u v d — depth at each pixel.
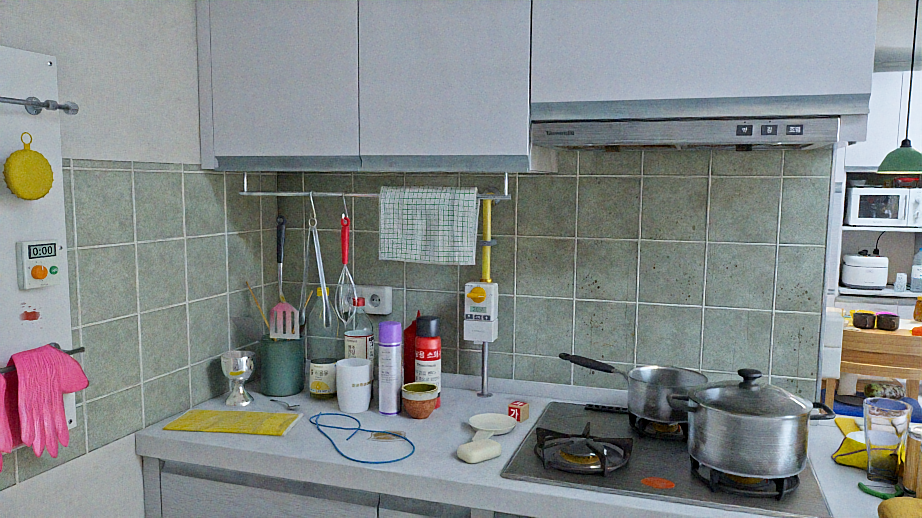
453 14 1.543
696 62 1.400
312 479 1.478
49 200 1.368
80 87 1.435
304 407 1.813
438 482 1.387
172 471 1.623
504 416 1.702
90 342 1.488
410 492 1.409
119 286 1.556
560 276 1.876
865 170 4.814
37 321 1.355
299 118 1.688
